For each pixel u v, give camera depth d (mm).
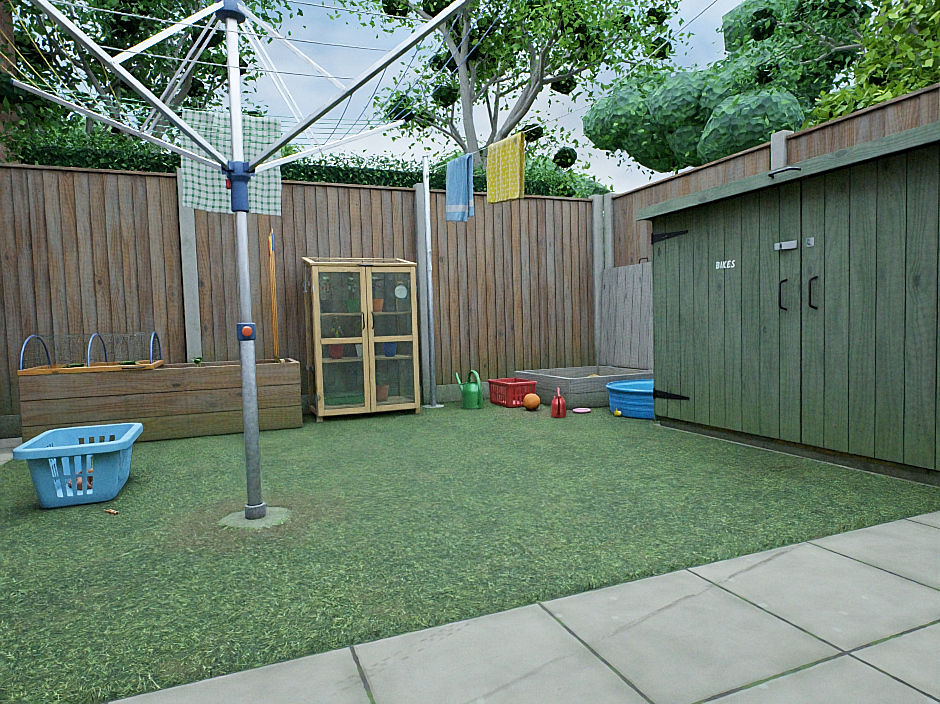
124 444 2379
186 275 4322
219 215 4427
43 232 4020
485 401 5116
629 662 1168
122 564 1735
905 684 1075
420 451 3173
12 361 3979
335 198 4738
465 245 5173
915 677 1094
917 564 1580
